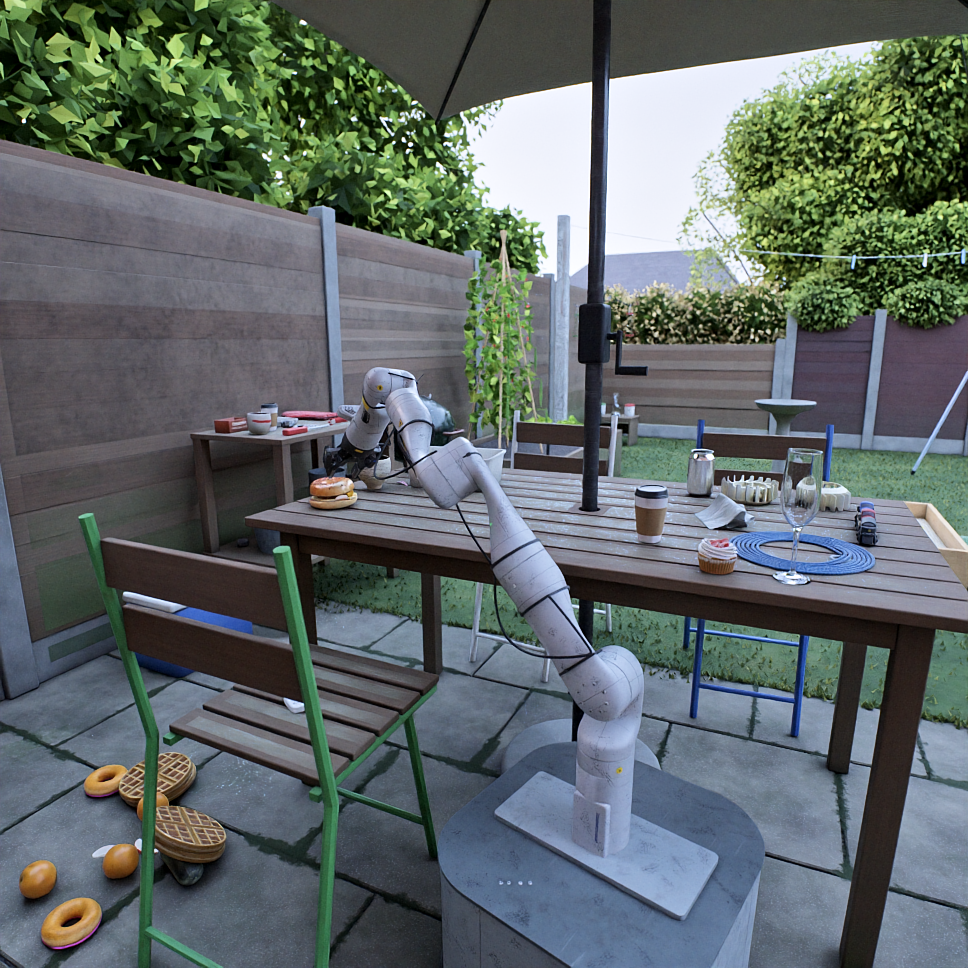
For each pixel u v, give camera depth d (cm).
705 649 238.6
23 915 124.6
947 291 619.1
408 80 211.9
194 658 98.1
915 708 99.2
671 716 194.9
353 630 256.5
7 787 162.5
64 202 207.0
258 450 296.8
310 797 97.5
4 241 192.0
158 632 100.8
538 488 174.3
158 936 111.4
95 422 224.3
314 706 88.6
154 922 123.9
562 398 601.5
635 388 783.3
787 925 122.5
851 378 681.3
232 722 113.1
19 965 114.1
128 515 239.4
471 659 229.7
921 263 684.1
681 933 88.6
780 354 703.8
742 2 170.4
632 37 188.3
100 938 120.0
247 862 139.4
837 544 122.2
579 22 188.0
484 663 231.3
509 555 100.4
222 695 122.0
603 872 98.4
